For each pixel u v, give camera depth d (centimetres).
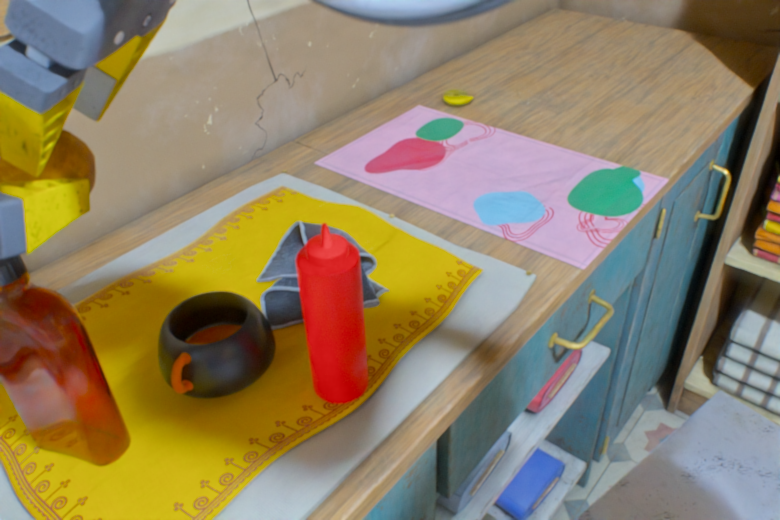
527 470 141.3
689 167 113.3
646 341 137.5
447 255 83.8
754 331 149.9
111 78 37.2
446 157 107.2
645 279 118.0
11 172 35.5
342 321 58.6
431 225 91.7
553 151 107.7
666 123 114.8
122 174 91.6
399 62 129.9
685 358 159.6
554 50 145.3
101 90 37.7
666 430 166.5
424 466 69.4
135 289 80.4
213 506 56.2
